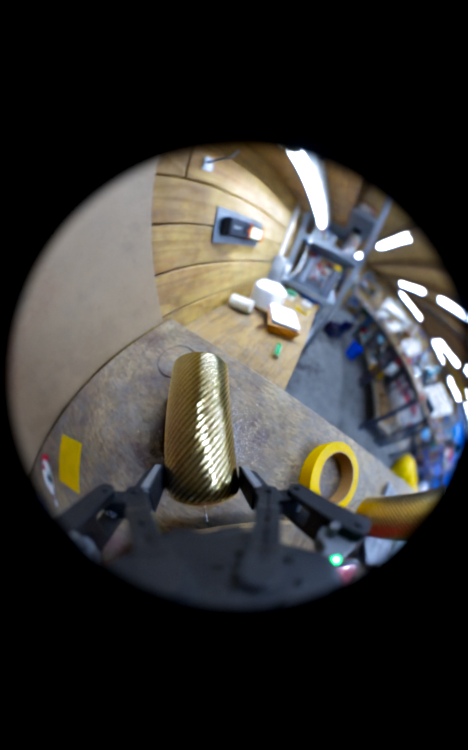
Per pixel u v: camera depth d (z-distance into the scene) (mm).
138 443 122
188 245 167
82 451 83
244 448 149
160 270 165
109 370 160
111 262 81
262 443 156
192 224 142
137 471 104
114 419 127
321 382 1419
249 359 295
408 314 1935
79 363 111
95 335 122
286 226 323
